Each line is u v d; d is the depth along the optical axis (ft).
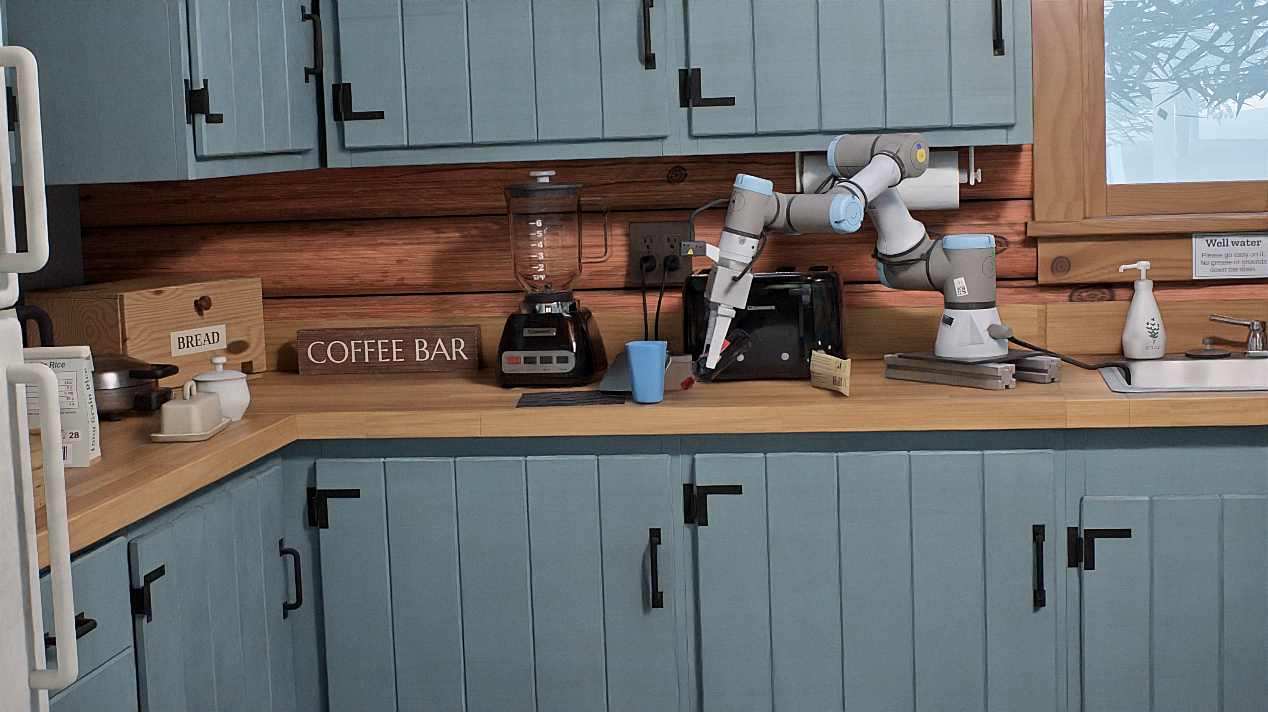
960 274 11.588
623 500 11.256
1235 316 12.577
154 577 9.481
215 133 10.438
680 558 11.318
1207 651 10.887
